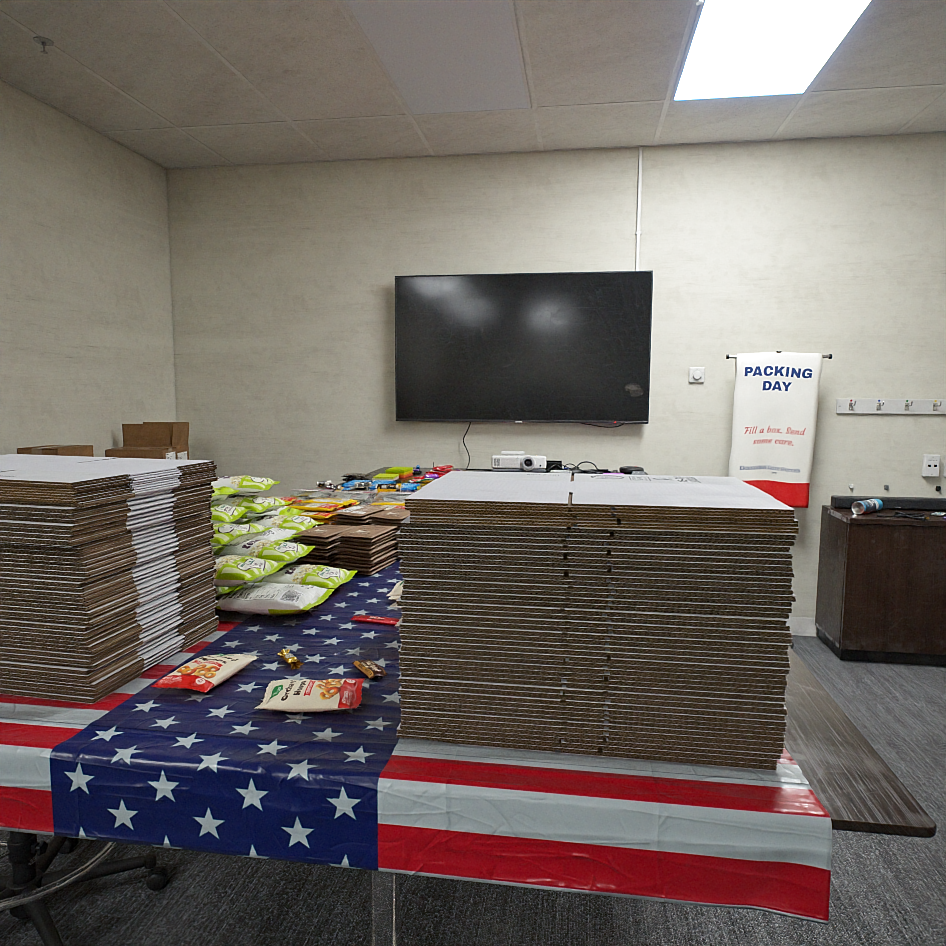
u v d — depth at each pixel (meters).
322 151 3.965
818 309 3.820
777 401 3.724
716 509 0.812
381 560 1.766
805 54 2.792
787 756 0.867
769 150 3.774
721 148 3.809
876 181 3.712
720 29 2.604
